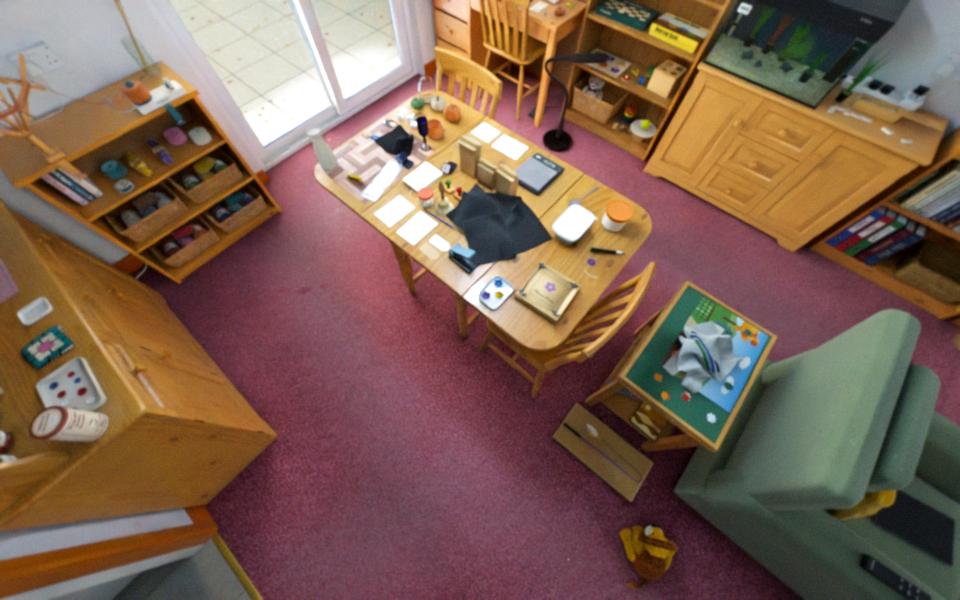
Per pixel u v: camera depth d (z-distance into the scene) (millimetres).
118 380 1096
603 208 1539
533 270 1399
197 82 1948
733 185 2285
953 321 2093
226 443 1515
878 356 1065
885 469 948
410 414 1873
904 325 1098
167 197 2014
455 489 1717
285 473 1748
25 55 1443
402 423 1853
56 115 1584
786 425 1245
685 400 1353
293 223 2433
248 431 1591
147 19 1664
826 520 1156
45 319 1187
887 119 1735
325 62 2509
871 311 2137
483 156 1678
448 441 1814
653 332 1470
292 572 1573
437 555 1601
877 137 1692
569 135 2776
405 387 1936
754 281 2230
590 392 1923
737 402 1347
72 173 1506
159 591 1545
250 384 1943
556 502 1693
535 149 1699
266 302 2165
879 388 1010
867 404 996
